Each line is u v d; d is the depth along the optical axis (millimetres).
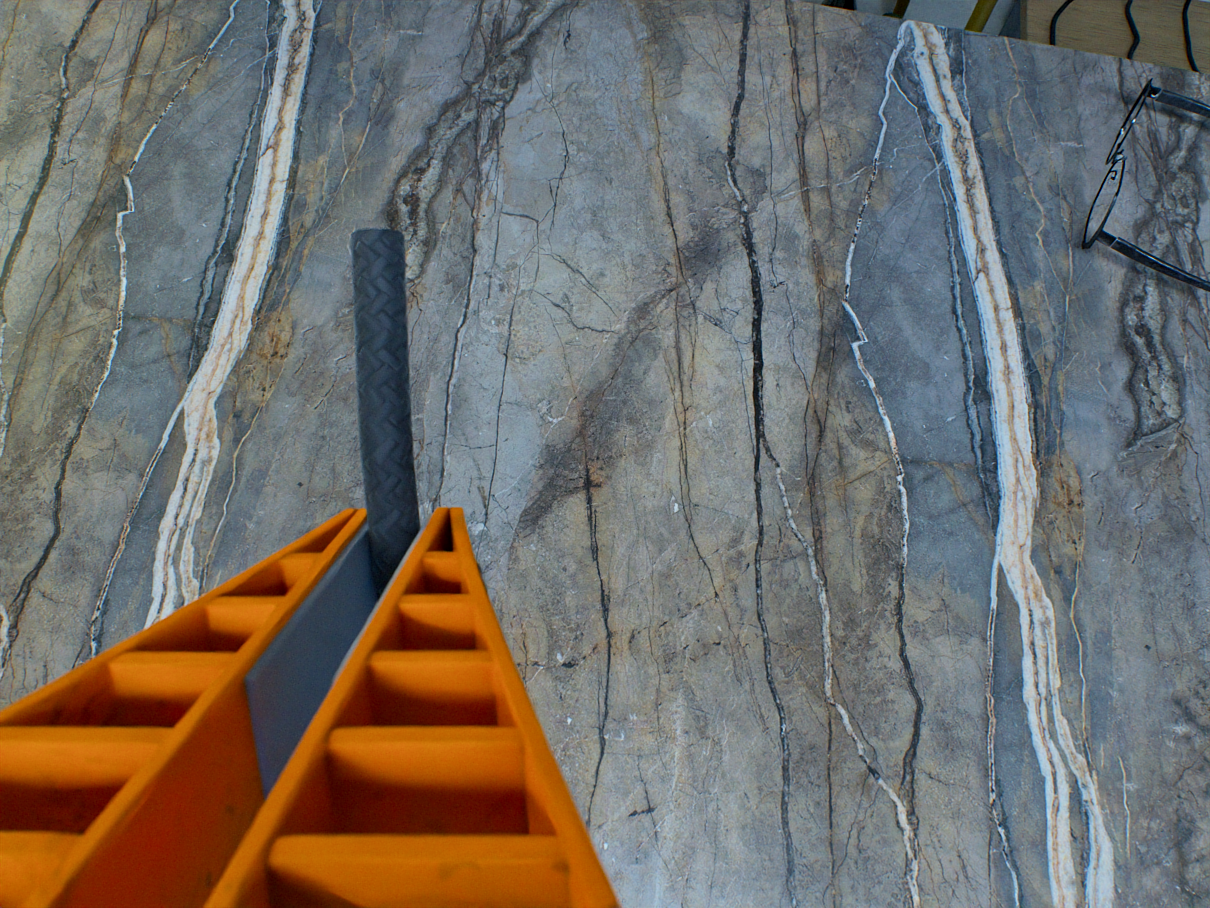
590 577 488
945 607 487
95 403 521
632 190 592
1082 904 430
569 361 540
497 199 586
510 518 500
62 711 83
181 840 72
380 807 75
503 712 83
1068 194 601
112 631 469
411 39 640
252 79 622
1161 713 467
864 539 501
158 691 88
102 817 64
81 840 61
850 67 641
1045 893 431
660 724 459
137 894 65
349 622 117
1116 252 584
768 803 445
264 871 60
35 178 584
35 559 483
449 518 133
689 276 566
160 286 553
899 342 552
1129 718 466
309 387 529
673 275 566
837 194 595
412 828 76
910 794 448
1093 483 518
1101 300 568
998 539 503
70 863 59
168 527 492
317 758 72
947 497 512
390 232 120
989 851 438
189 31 638
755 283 566
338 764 74
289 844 61
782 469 516
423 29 644
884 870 434
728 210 587
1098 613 487
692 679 468
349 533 123
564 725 457
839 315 558
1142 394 542
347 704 80
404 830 76
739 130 615
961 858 437
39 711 80
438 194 586
